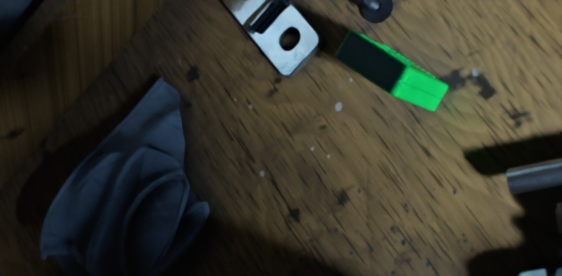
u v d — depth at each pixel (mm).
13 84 579
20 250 642
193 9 591
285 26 551
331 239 525
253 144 558
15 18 581
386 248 508
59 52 581
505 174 480
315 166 536
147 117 589
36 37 560
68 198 585
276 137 550
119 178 560
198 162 575
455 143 496
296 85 548
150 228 558
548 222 466
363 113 525
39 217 636
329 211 528
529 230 470
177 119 572
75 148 626
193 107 582
